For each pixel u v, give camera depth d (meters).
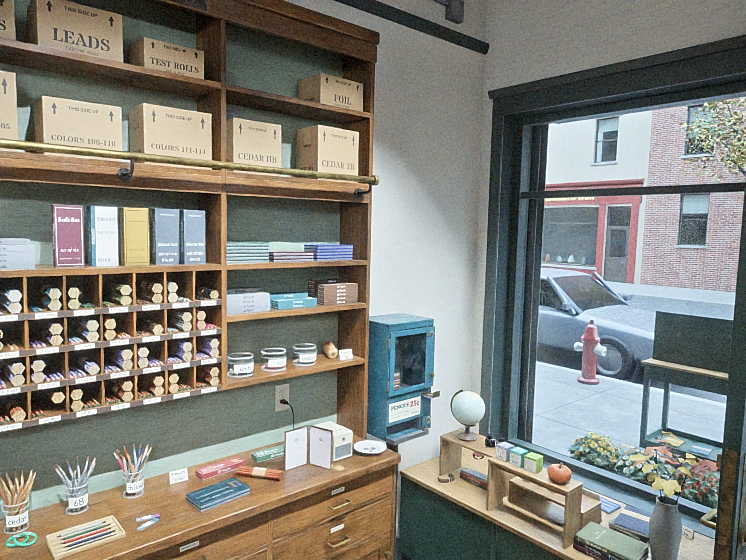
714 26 2.266
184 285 1.944
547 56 2.843
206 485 1.995
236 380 2.046
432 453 3.144
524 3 2.932
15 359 1.620
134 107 1.823
